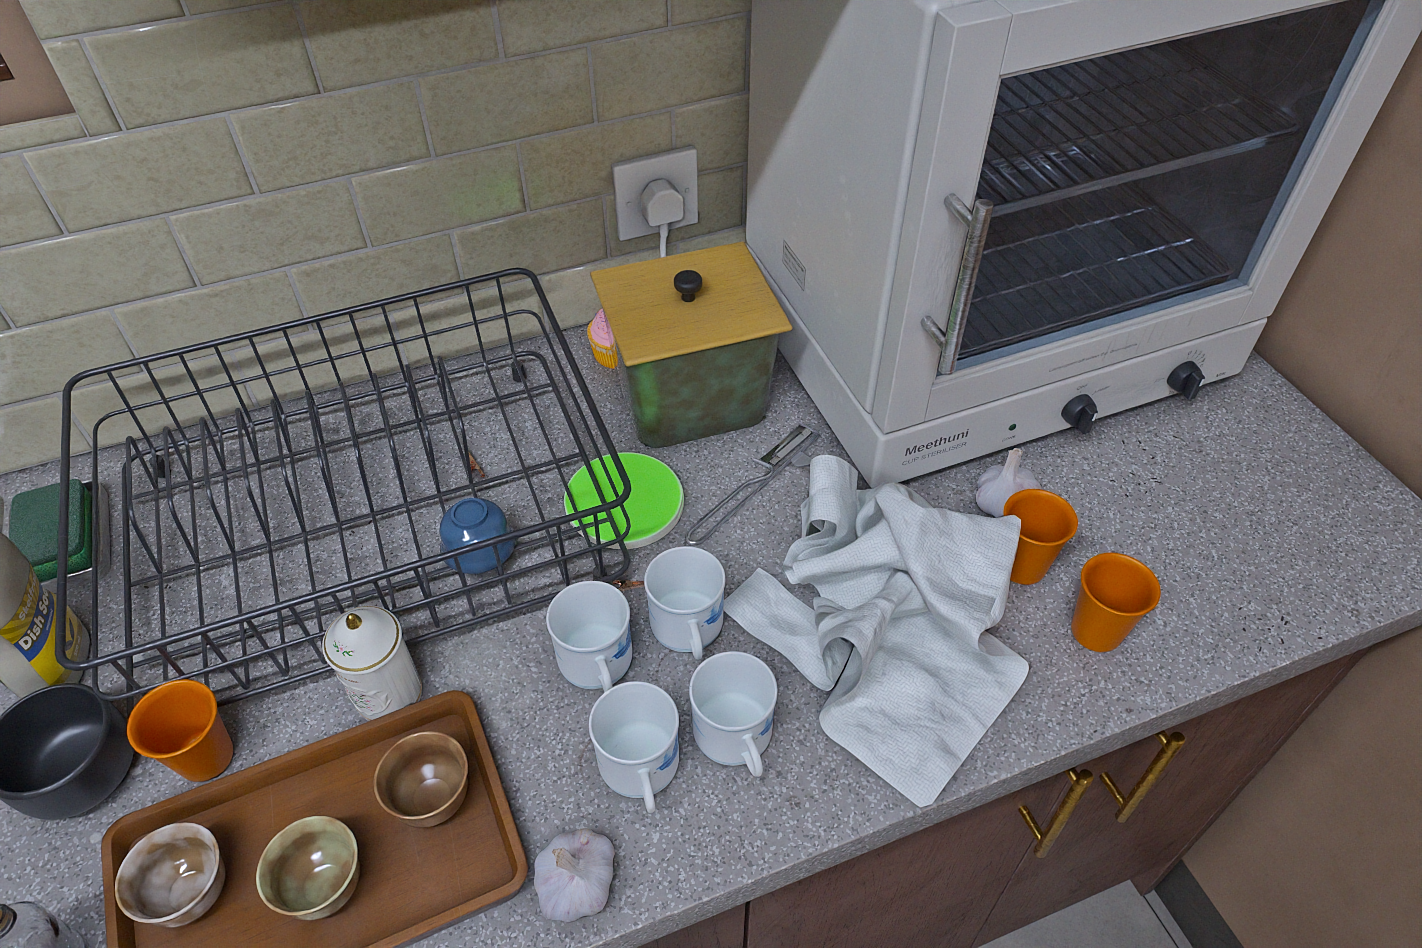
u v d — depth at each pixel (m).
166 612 0.881
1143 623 0.863
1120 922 1.555
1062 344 0.896
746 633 0.861
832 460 0.861
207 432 0.920
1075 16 0.646
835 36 0.760
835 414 0.972
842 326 0.898
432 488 0.970
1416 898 1.100
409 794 0.756
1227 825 1.369
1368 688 1.079
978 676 0.818
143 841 0.700
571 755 0.790
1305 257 1.000
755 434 1.012
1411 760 1.053
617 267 0.979
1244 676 0.829
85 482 0.960
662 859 0.737
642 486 0.948
